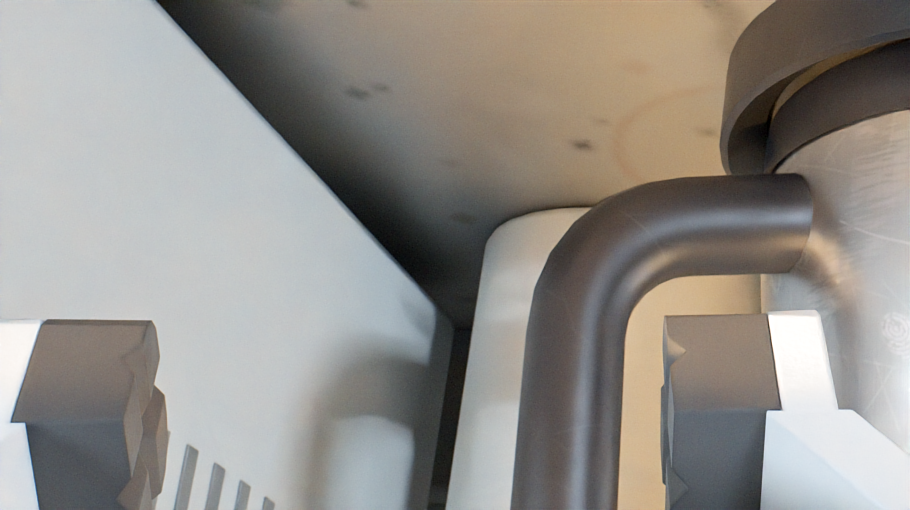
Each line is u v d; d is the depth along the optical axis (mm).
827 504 186
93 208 482
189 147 528
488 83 574
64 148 470
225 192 547
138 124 503
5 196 447
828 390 194
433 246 689
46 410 184
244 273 558
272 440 574
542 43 550
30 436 183
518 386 626
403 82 577
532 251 644
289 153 585
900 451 186
